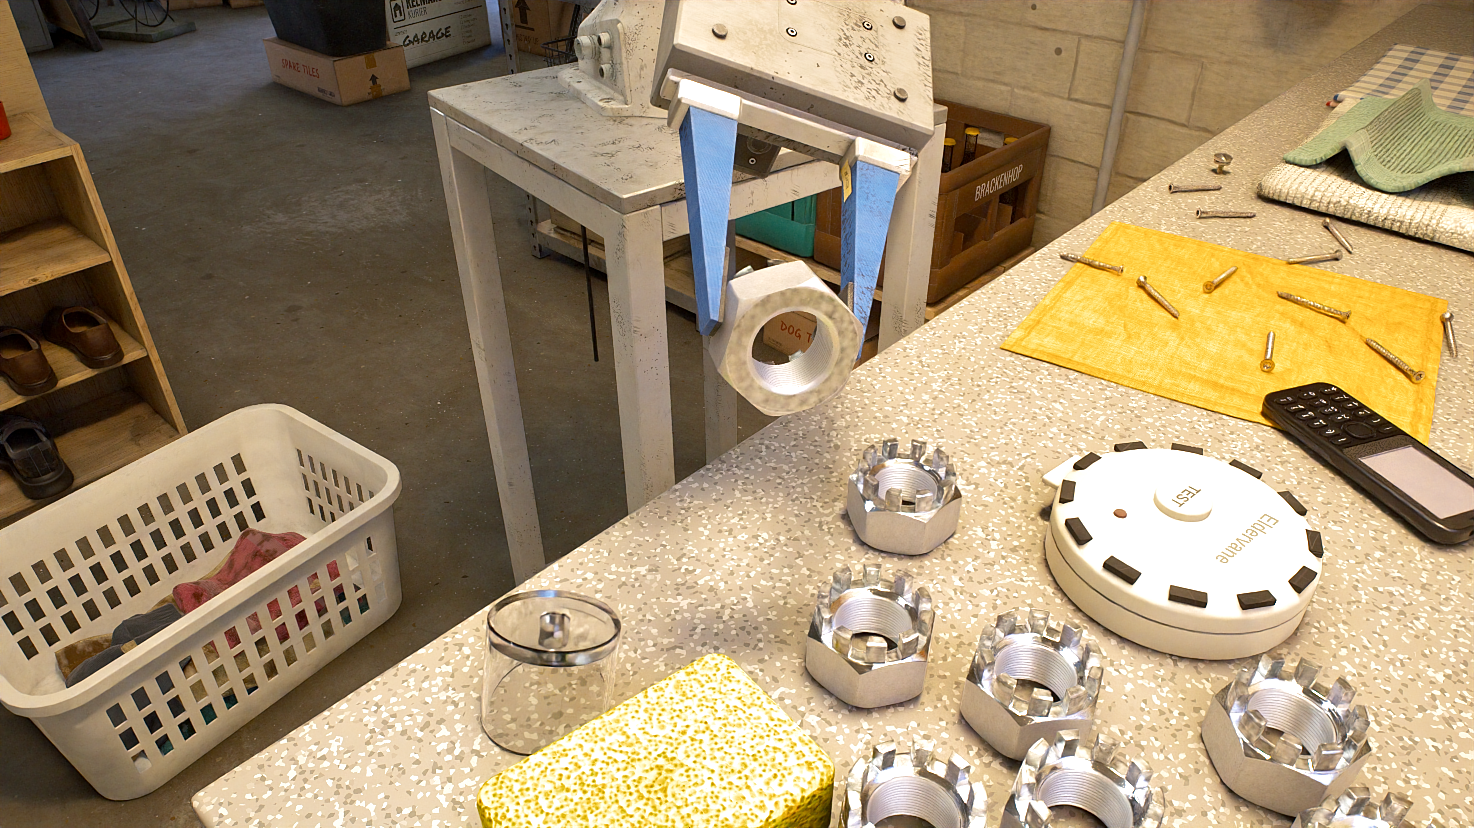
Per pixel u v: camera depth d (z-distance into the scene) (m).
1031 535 0.456
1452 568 0.436
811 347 0.356
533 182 0.902
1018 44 1.984
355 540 1.495
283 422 1.699
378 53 4.055
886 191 0.387
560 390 2.222
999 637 0.372
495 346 1.182
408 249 2.854
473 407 2.165
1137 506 0.420
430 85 4.278
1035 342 0.603
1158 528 0.408
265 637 1.420
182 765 1.378
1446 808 0.334
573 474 1.965
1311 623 0.409
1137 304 0.645
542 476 1.960
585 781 0.308
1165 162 1.884
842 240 0.384
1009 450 0.512
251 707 1.448
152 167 3.453
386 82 4.131
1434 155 0.822
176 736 1.349
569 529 1.827
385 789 0.344
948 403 0.549
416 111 3.964
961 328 0.620
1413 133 0.861
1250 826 0.330
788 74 0.379
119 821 1.314
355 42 3.968
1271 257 0.709
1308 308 0.642
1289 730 0.359
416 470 1.976
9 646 1.455
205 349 2.379
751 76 0.376
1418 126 0.875
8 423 1.857
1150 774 0.312
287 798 0.340
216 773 1.382
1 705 1.475
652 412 0.906
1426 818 0.331
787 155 0.869
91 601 1.664
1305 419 0.511
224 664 1.372
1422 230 0.725
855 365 2.186
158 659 1.273
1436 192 0.764
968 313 0.636
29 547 1.449
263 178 3.347
